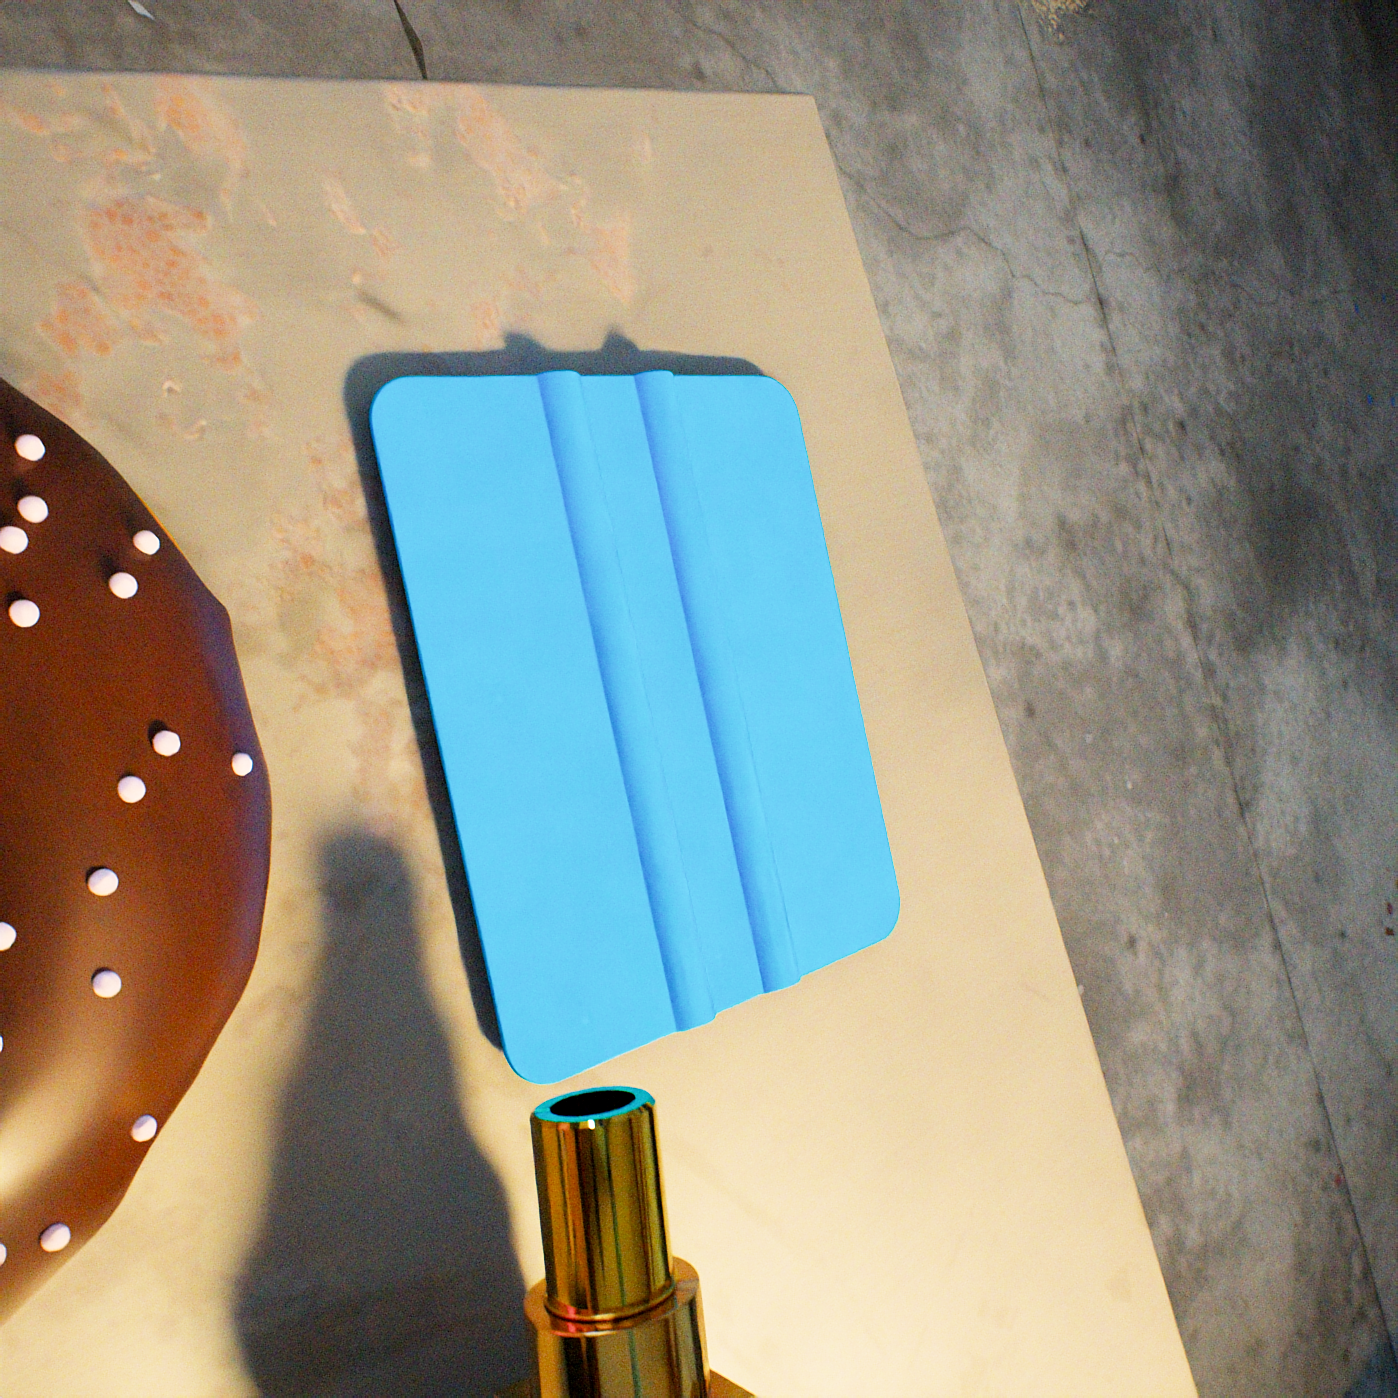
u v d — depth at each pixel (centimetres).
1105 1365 22.9
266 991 14.3
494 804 16.0
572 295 18.3
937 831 21.8
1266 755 192.8
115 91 14.5
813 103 22.2
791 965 18.4
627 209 19.1
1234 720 188.0
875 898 20.1
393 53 110.8
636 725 17.2
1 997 9.2
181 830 10.3
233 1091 14.0
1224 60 213.0
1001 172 167.4
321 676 15.2
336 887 15.0
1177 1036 168.4
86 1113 9.7
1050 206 173.8
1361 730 214.3
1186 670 181.2
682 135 20.1
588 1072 16.8
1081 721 163.4
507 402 16.8
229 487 14.8
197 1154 13.6
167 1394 13.2
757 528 19.4
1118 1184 23.8
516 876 16.0
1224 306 202.1
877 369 22.3
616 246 18.9
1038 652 159.4
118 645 10.0
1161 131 196.2
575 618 17.0
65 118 14.1
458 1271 15.4
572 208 18.5
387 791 15.5
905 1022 20.8
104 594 10.0
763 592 19.3
